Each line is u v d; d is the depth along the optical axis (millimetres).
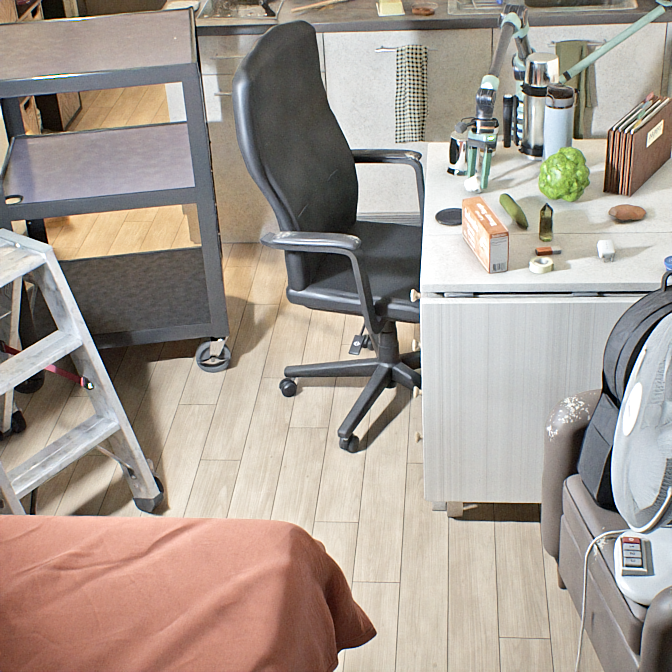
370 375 3772
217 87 4403
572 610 3000
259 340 4165
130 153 3909
